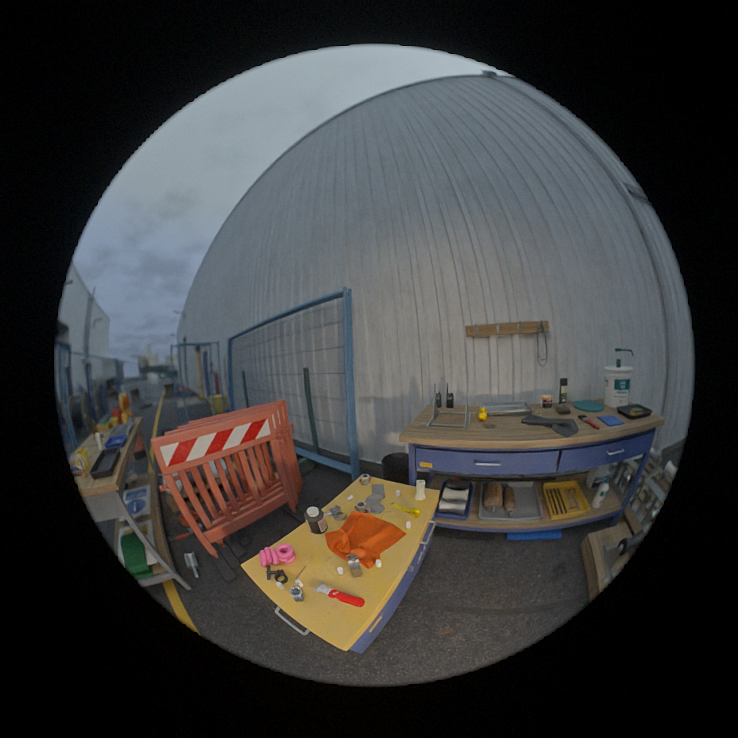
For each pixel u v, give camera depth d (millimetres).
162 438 547
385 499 871
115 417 606
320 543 564
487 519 826
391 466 1576
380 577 398
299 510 1287
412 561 552
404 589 492
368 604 280
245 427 1039
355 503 849
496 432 842
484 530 796
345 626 186
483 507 967
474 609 324
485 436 827
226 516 757
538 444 640
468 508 997
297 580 341
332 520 717
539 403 1099
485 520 833
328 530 648
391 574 408
